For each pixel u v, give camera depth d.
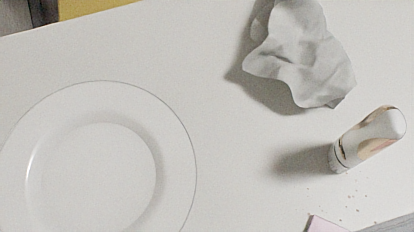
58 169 0.445
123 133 0.456
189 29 0.498
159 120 0.448
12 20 1.034
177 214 0.418
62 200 0.435
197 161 0.452
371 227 0.429
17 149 0.439
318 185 0.443
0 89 0.477
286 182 0.445
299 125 0.463
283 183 0.444
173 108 0.469
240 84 0.477
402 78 0.478
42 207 0.431
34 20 1.218
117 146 0.452
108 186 0.439
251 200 0.439
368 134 0.342
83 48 0.492
